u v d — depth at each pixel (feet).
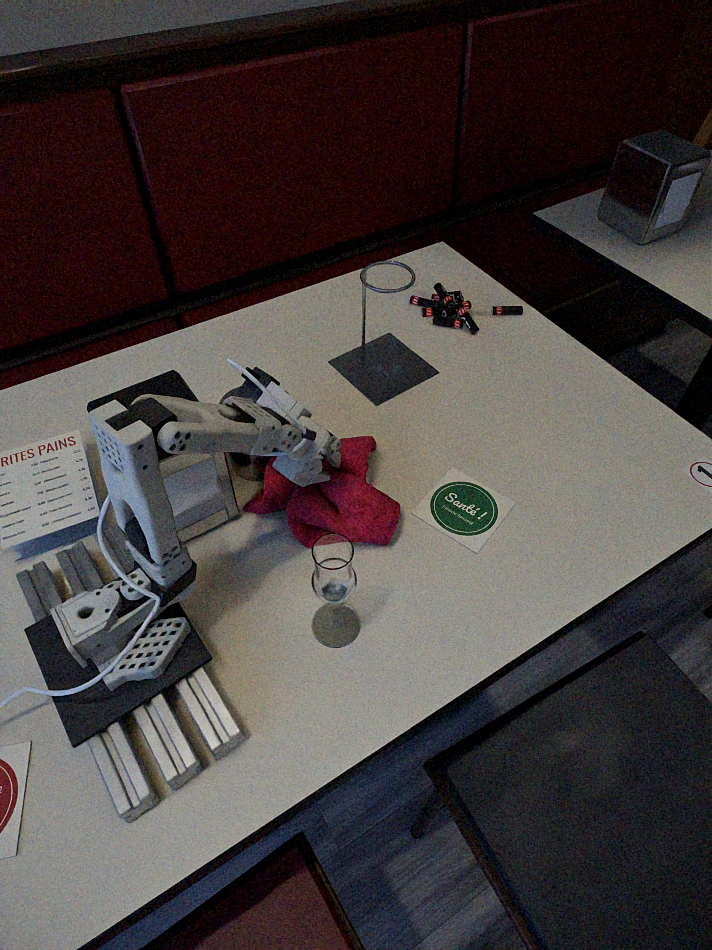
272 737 1.863
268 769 1.804
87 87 3.609
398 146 4.763
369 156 4.683
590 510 2.426
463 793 2.570
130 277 4.268
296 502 2.286
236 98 3.939
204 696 1.862
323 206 4.730
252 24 3.892
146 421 1.469
